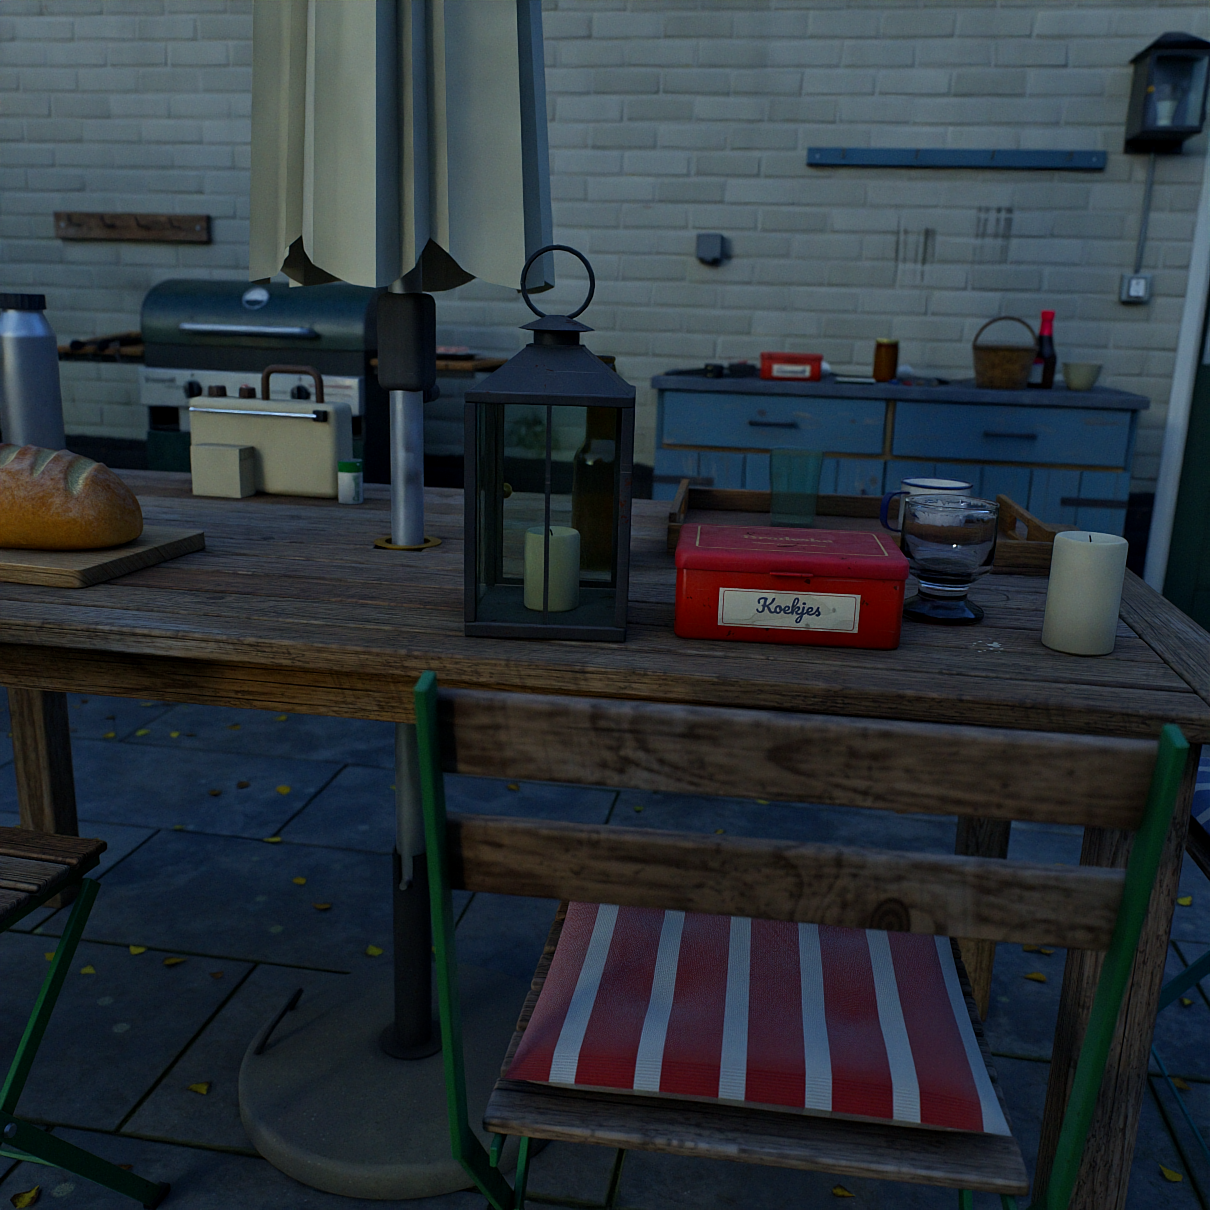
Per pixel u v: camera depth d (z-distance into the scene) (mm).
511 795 2487
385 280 1156
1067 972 1041
